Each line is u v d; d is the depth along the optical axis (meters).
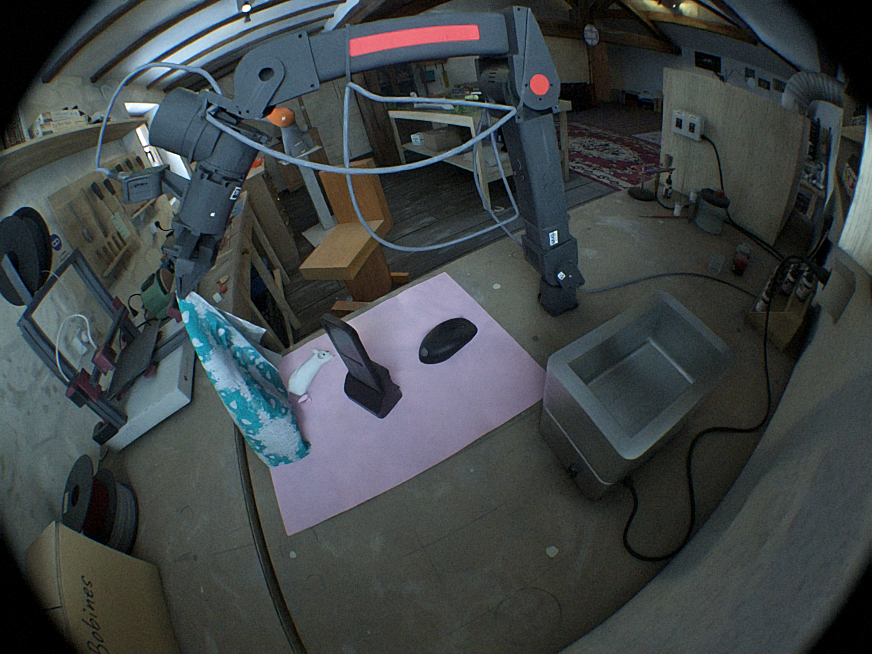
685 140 0.636
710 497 0.277
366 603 0.288
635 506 0.286
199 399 0.560
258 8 1.093
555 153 0.325
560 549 0.298
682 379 0.313
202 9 0.688
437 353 0.499
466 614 0.267
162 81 1.408
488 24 0.202
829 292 0.197
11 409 0.204
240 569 0.320
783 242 0.541
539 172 0.338
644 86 5.158
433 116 2.247
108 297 0.533
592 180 2.596
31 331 0.232
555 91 0.255
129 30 0.408
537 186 0.351
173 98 0.151
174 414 0.545
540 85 0.247
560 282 0.453
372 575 0.313
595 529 0.303
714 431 0.331
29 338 0.231
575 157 3.038
